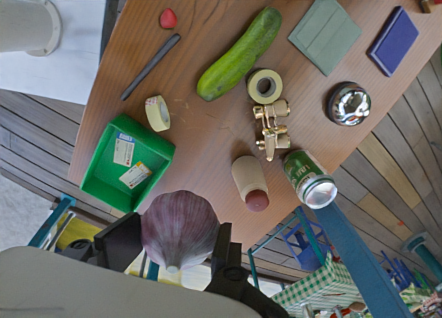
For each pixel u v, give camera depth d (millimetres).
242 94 316
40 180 1397
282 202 447
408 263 2685
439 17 233
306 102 326
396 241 2171
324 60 282
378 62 278
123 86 299
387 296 183
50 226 1219
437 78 1065
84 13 299
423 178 1581
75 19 303
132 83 289
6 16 192
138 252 124
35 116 1113
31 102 1062
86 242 90
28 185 1407
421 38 258
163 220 108
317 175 286
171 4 242
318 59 282
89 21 308
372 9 242
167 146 336
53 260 51
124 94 297
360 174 1491
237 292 63
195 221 110
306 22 255
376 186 1579
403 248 2226
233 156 377
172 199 115
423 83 1084
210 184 409
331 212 324
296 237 1791
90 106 312
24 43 252
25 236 1779
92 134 339
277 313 56
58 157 1300
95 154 301
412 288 1623
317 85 310
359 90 280
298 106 329
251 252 1730
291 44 276
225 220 468
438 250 2654
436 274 1712
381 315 176
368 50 277
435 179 1608
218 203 438
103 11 302
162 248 104
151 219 111
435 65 1009
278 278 2315
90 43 329
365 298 205
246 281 69
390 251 2300
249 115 335
